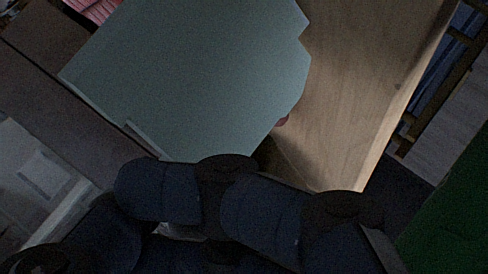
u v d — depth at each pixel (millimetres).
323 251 119
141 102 256
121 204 154
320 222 125
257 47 282
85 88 240
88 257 134
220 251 158
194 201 148
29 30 631
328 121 404
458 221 1763
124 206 154
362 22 263
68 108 608
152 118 261
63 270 129
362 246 115
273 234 134
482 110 2247
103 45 242
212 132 280
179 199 149
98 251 141
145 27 248
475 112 2294
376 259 111
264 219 135
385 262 111
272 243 134
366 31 267
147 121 260
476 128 2395
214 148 283
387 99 312
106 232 147
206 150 281
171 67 259
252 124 292
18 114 607
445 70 1206
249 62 282
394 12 240
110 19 254
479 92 2156
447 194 1865
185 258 159
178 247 161
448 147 2719
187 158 276
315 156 500
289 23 289
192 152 277
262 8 278
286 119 405
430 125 2652
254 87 287
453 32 626
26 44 627
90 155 595
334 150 450
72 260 133
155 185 150
